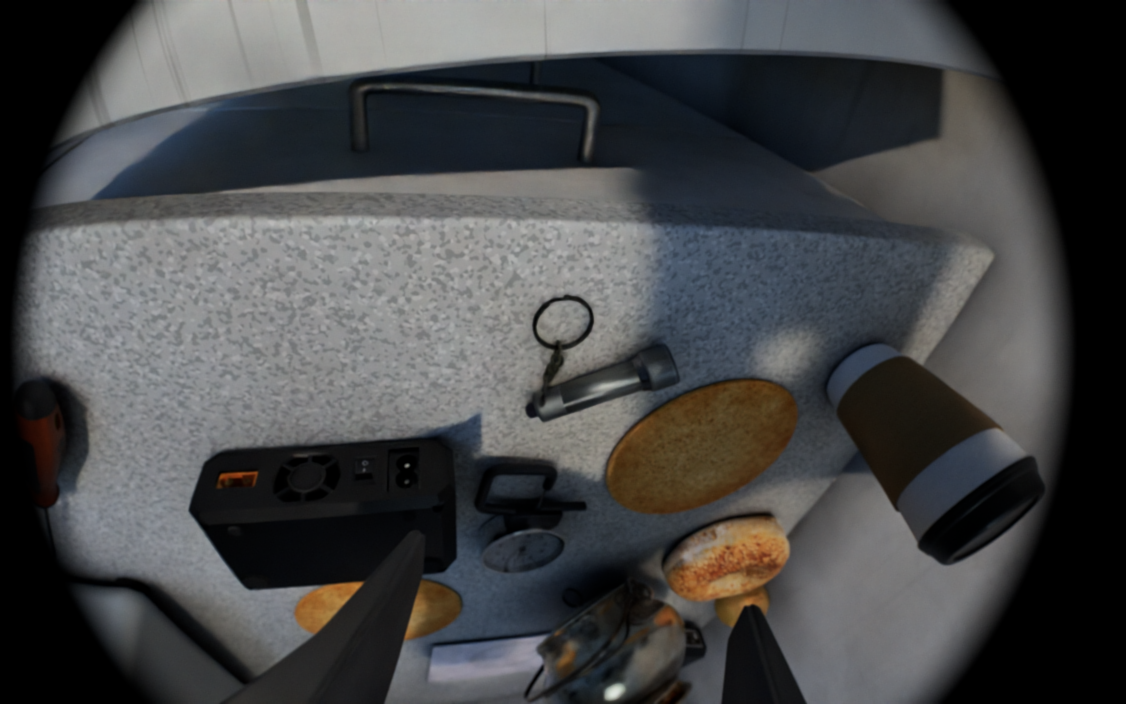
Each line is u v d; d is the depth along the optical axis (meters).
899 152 0.280
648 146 0.319
